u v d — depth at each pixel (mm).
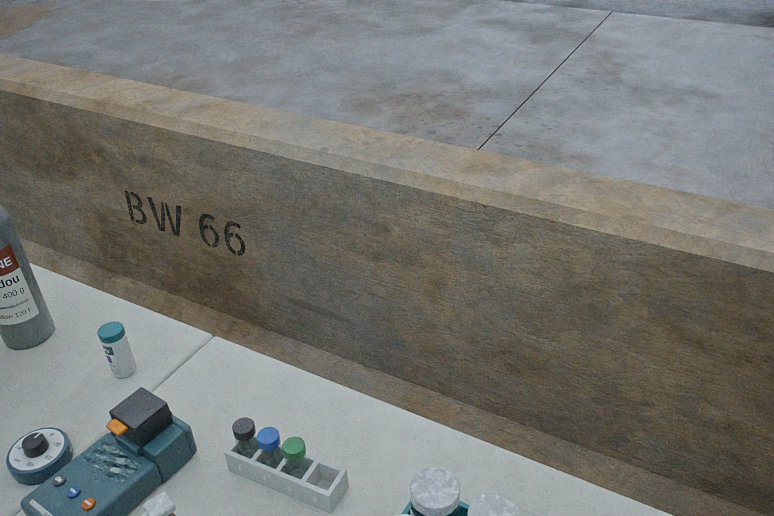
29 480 809
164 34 4747
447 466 813
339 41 4460
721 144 3057
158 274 1780
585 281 1170
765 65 3803
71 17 5198
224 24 4879
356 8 5067
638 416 1239
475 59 4078
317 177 1364
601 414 1278
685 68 3817
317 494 758
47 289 1135
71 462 792
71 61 4364
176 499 792
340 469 778
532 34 4409
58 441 839
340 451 838
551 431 1356
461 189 1223
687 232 1067
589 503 765
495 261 1243
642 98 3507
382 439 850
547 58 4040
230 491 798
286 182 1412
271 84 3888
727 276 1045
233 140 1441
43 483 771
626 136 3162
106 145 1650
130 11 5265
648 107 3413
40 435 827
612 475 1309
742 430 1148
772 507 1185
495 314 1296
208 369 965
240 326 1692
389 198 1299
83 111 1636
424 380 1469
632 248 1101
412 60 4110
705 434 1187
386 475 807
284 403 906
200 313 1747
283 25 4799
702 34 4268
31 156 1828
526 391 1343
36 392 942
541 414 1350
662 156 2989
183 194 1590
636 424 1249
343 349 1554
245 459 795
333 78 3923
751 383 1103
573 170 1244
